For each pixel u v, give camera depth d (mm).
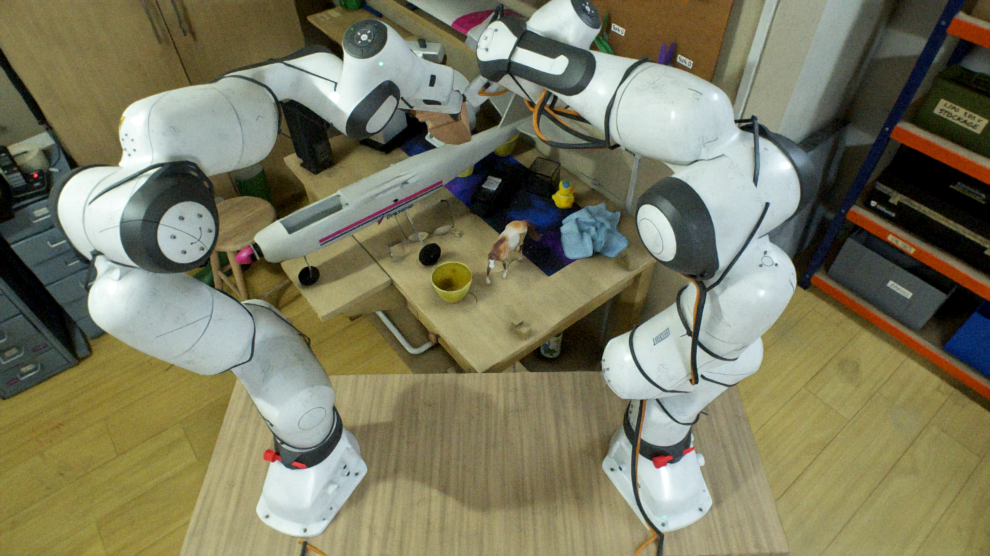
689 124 634
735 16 1163
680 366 814
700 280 663
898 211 2119
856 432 2087
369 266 1558
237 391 1266
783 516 1887
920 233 2076
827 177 2482
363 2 2437
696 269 642
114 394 2209
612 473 1127
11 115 2267
